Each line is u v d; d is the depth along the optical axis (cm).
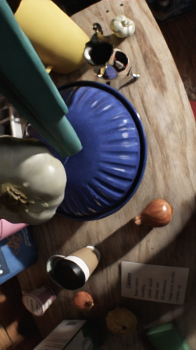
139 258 39.7
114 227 41.7
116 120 30.1
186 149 34.2
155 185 37.3
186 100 33.4
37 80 5.6
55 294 51.3
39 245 51.8
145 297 39.3
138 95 37.3
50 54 33.7
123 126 30.1
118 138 29.8
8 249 44.3
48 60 35.4
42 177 9.0
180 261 35.8
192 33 95.6
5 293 67.7
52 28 28.9
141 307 40.0
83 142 30.6
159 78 35.1
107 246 42.8
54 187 9.2
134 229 39.8
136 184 31.7
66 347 36.3
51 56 34.4
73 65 40.2
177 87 33.8
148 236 38.6
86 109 30.8
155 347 36.3
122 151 29.9
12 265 44.3
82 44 37.3
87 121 30.5
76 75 42.9
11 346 58.9
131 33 34.6
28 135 37.1
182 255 35.6
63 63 38.1
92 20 39.9
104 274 43.7
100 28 30.4
